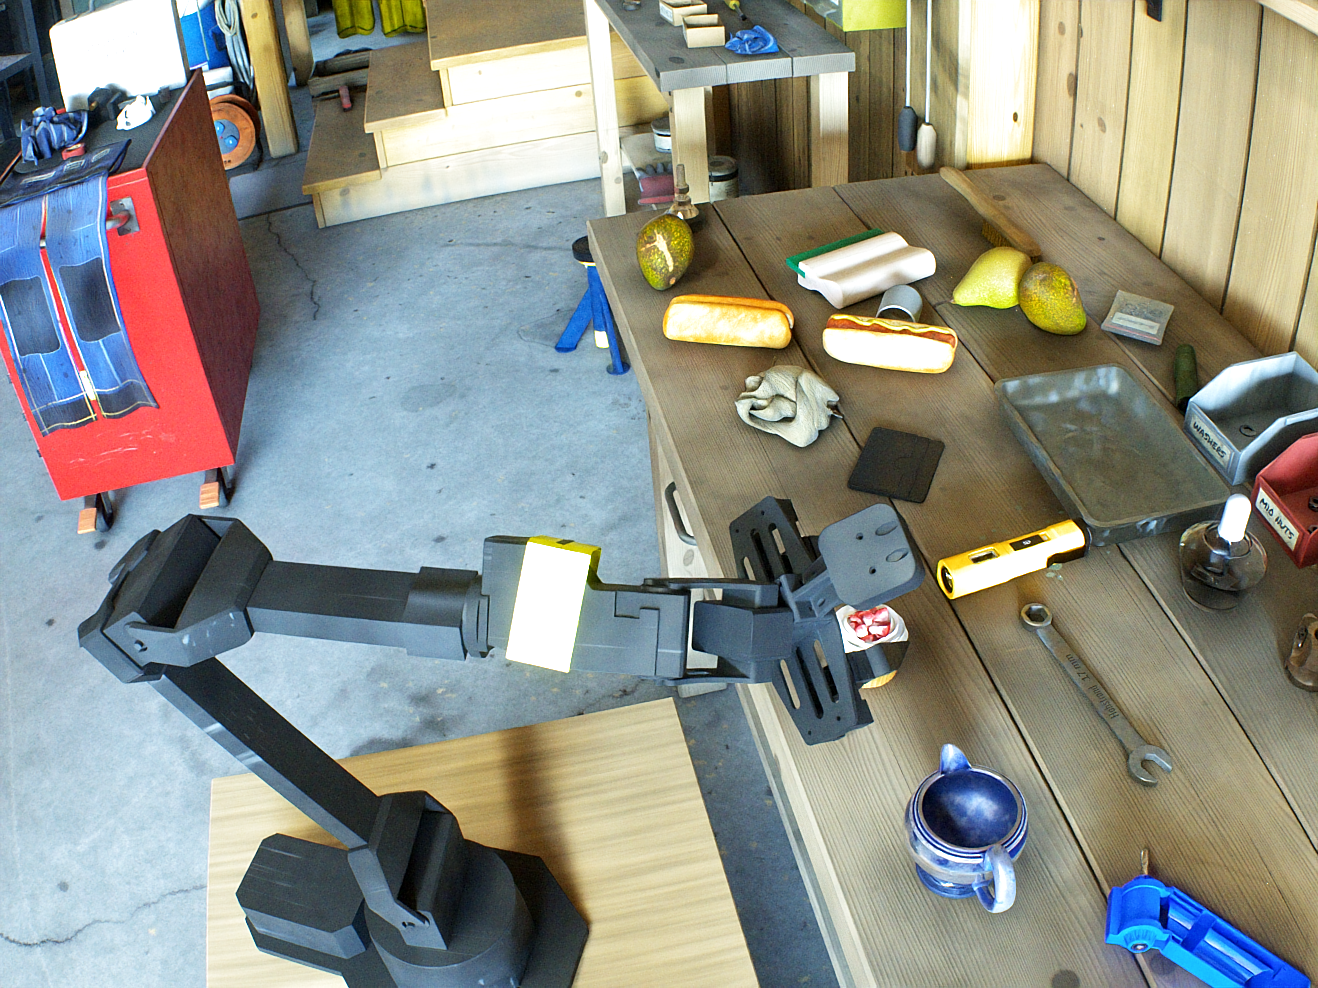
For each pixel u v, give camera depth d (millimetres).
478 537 2427
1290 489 1040
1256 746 819
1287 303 1185
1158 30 1301
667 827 985
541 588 606
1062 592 976
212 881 955
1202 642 911
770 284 1434
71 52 2340
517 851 974
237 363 2650
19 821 1862
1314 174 1070
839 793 834
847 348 1246
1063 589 978
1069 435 1144
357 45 5631
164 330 2232
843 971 1311
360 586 635
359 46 5608
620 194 3420
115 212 2042
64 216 1966
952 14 1569
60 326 2068
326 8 6493
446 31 3743
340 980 875
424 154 3677
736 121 3663
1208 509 1006
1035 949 710
